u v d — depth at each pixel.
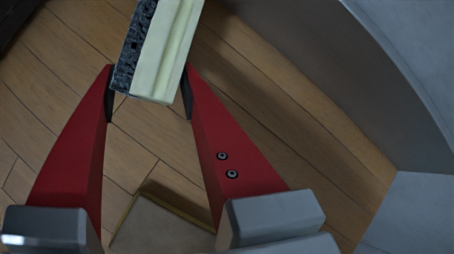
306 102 0.309
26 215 0.053
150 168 0.258
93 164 0.080
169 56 0.117
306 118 0.308
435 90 0.203
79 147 0.080
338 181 0.318
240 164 0.084
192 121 0.119
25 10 0.199
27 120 0.223
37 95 0.228
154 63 0.110
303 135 0.306
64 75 0.237
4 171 0.212
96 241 0.066
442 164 0.257
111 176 0.247
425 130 0.237
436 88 0.200
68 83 0.238
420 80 0.209
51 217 0.055
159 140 0.262
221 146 0.090
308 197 0.073
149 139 0.259
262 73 0.295
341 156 0.321
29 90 0.225
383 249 1.049
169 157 0.264
